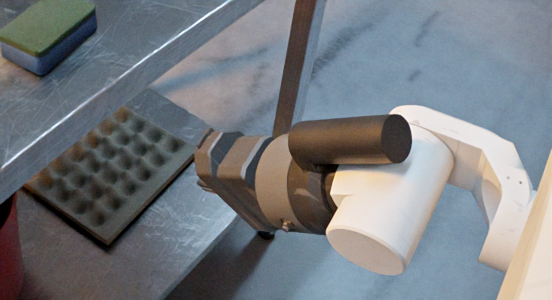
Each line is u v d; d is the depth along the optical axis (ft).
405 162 1.522
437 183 1.546
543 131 6.390
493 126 6.320
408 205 1.481
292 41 3.659
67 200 4.156
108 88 2.029
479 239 5.359
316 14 3.478
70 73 2.045
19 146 1.818
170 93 6.008
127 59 2.121
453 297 4.946
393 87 6.484
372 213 1.462
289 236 5.137
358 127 1.472
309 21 3.496
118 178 4.295
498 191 1.578
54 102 1.952
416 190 1.501
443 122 1.568
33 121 1.889
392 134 1.439
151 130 4.613
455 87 6.631
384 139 1.420
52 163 4.295
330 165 1.664
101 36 2.184
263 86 6.233
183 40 2.270
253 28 6.808
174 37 2.225
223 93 6.098
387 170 1.518
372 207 1.471
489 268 5.171
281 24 6.917
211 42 6.568
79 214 4.119
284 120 4.109
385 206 1.469
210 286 4.747
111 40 2.176
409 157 1.529
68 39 2.056
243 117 5.926
